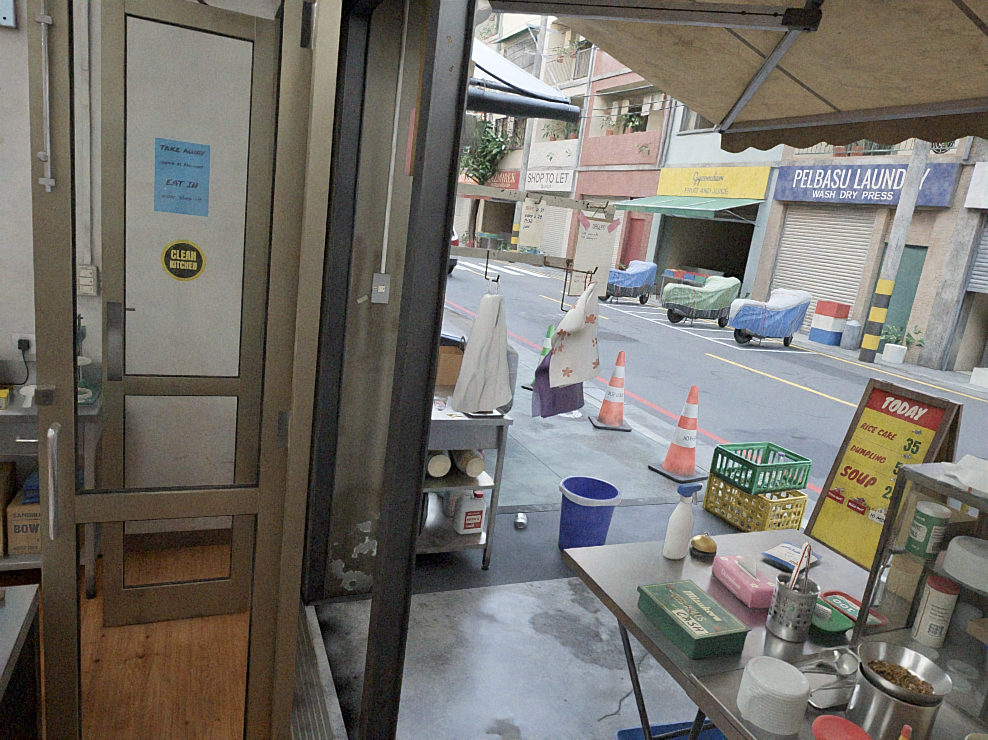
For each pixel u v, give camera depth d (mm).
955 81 2891
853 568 2144
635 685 1874
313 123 1426
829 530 3623
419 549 3192
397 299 2740
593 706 2508
